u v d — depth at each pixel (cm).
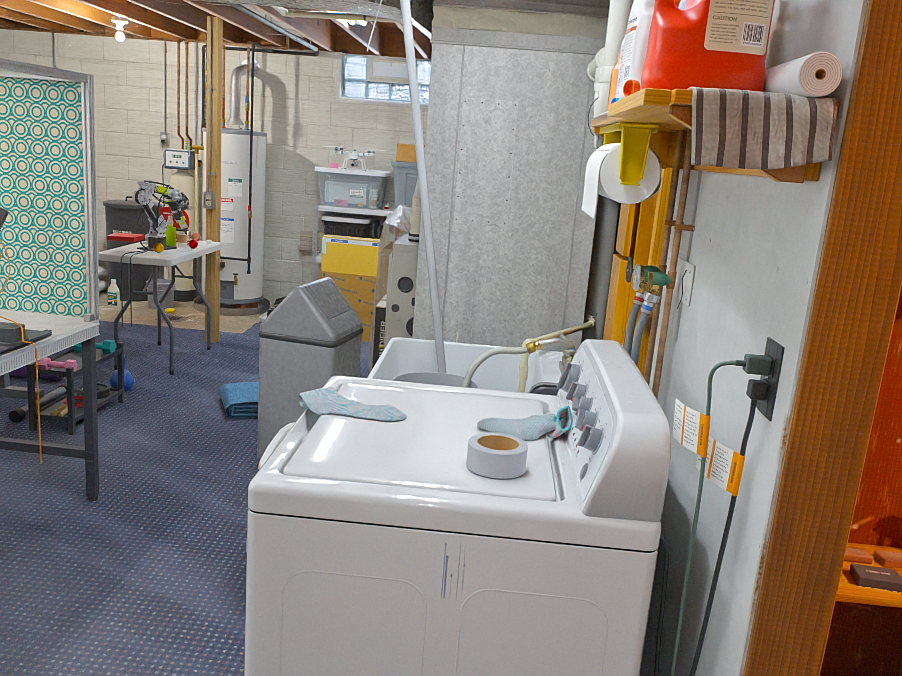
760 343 127.0
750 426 122.6
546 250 300.6
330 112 689.2
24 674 219.1
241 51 682.3
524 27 283.0
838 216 105.5
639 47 129.2
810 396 111.2
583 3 279.7
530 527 132.6
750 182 139.5
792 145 104.5
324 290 366.8
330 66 680.4
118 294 659.8
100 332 579.1
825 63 101.6
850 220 105.5
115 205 667.1
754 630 119.9
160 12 526.7
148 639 238.1
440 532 134.2
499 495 137.9
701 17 111.2
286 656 141.2
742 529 127.6
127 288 686.0
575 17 280.8
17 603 250.6
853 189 104.6
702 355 160.2
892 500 199.7
